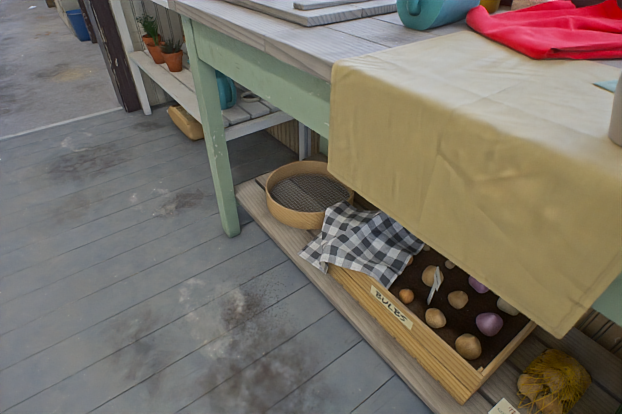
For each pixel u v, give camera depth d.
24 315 1.140
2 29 4.195
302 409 0.921
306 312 1.152
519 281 0.363
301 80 0.609
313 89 0.590
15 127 2.181
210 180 1.727
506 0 0.778
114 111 2.348
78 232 1.446
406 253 0.945
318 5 0.661
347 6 0.683
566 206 0.296
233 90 1.335
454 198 0.393
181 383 0.974
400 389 0.959
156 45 1.855
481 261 0.395
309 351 1.047
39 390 0.955
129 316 1.140
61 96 2.557
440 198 0.409
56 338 1.077
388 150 0.450
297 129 1.816
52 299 1.189
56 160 1.877
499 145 0.327
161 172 1.783
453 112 0.358
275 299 1.192
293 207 1.241
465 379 0.697
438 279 0.796
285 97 0.673
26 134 2.108
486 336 0.798
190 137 1.995
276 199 1.304
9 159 1.888
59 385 0.967
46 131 2.136
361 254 0.947
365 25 0.644
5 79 2.848
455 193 0.389
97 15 1.955
